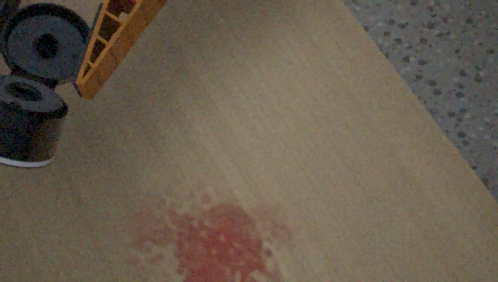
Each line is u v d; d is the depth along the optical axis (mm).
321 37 749
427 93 1637
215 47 746
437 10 1729
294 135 703
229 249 656
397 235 660
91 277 647
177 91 725
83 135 706
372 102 717
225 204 674
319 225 665
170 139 703
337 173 686
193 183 683
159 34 753
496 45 1687
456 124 1603
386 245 656
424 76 1655
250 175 686
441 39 1696
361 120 709
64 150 699
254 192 679
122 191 681
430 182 681
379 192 677
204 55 742
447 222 664
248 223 666
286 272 647
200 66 736
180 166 691
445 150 694
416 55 1678
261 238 660
